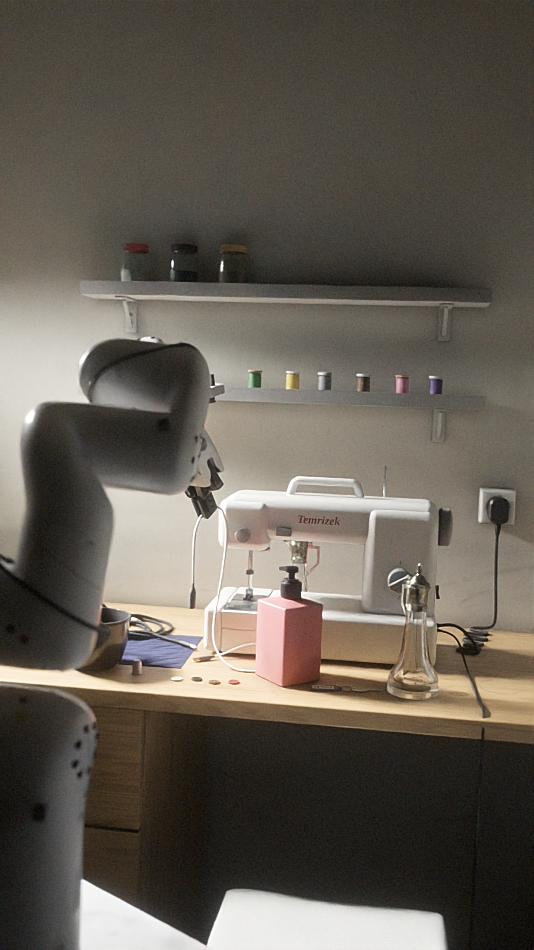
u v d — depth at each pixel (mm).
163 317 1868
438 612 1839
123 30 1830
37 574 800
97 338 1891
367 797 1892
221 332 1853
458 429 1803
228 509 1580
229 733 1923
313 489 1854
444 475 1814
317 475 1850
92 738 796
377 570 1553
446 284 1783
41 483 827
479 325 1780
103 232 1870
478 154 1754
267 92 1800
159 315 1868
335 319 1819
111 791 1411
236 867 1946
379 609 1559
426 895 1892
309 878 1925
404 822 1886
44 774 753
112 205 1863
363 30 1764
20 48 1862
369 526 1553
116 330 1884
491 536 1811
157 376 966
